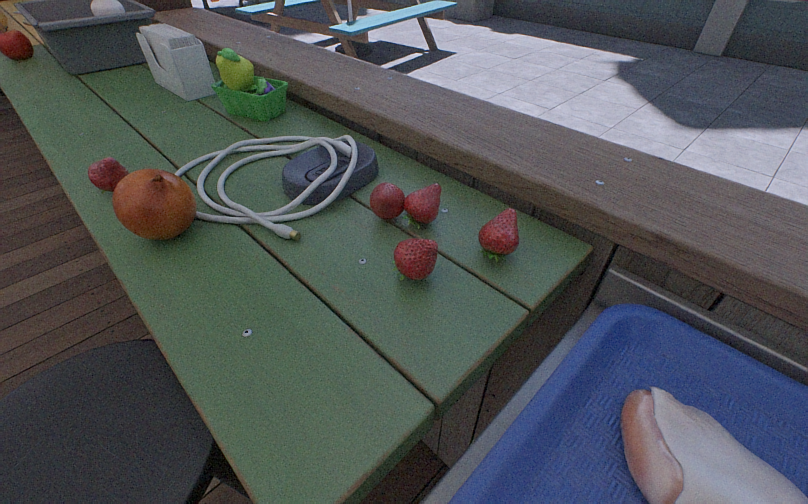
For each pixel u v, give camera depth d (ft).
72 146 1.958
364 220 1.495
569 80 12.185
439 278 1.261
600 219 1.303
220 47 2.780
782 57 13.170
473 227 1.463
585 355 1.080
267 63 2.464
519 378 2.179
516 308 1.167
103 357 1.837
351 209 1.550
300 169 1.667
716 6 13.553
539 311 1.243
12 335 4.875
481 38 16.126
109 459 1.504
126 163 1.828
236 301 1.186
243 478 0.819
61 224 6.589
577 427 0.998
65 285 5.521
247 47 2.748
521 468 0.894
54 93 2.519
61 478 1.454
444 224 1.477
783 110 10.382
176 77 2.348
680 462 0.826
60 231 6.446
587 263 1.496
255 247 1.375
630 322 1.190
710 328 1.142
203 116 2.243
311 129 2.112
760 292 1.066
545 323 1.819
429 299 1.193
